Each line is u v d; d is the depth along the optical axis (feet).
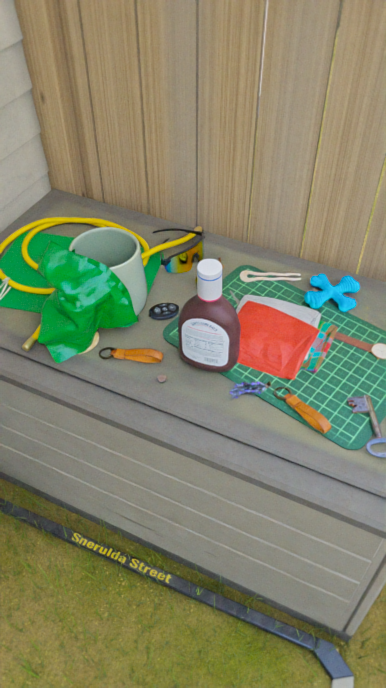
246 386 3.544
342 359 3.695
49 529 4.934
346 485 3.138
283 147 4.279
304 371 3.626
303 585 4.032
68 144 4.978
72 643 4.378
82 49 4.457
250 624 4.466
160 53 4.208
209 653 4.333
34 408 4.031
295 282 4.224
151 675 4.230
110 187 5.288
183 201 5.028
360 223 4.414
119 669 4.257
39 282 4.203
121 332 3.874
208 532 4.132
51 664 4.278
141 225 4.705
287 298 4.089
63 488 4.825
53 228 4.676
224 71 4.087
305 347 3.626
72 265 3.443
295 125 4.125
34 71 4.624
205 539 4.234
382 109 3.785
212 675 4.230
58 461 4.466
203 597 4.549
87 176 5.314
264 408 3.444
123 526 4.802
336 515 3.081
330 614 4.180
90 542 4.856
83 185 5.378
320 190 4.377
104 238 3.816
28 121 4.845
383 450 3.244
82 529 5.007
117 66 4.430
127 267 3.535
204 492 3.754
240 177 4.613
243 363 3.665
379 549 3.307
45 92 4.716
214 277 3.076
